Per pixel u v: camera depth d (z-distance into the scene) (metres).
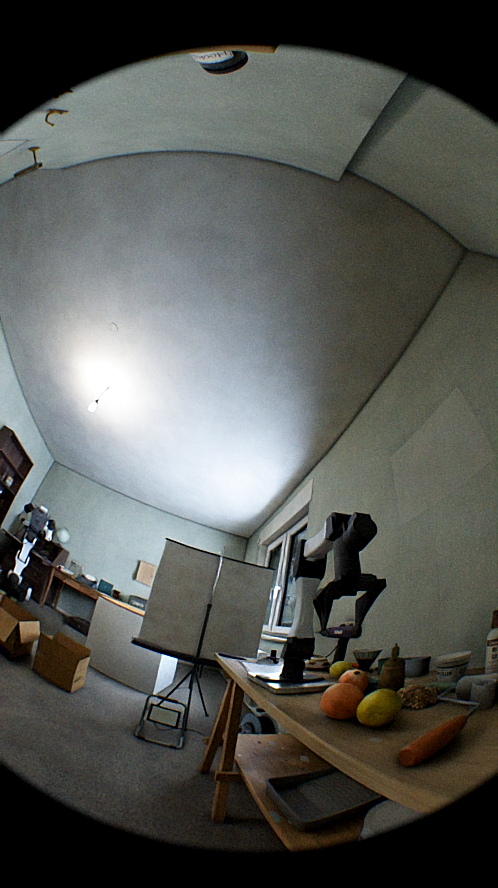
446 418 0.916
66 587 2.671
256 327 1.532
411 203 0.619
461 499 0.712
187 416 2.282
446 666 0.295
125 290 1.369
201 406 2.159
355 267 1.077
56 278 1.214
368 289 1.163
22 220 0.668
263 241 1.063
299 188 0.753
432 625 0.569
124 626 1.548
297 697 0.351
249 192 0.810
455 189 0.272
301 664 0.488
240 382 1.902
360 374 1.640
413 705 0.191
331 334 1.466
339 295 1.247
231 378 1.887
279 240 1.044
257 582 1.862
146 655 1.402
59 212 0.745
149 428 2.511
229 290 1.348
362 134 0.196
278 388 1.884
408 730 0.122
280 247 1.079
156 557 3.612
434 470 0.925
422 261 0.896
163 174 0.689
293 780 0.216
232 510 3.562
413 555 0.865
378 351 1.467
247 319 1.495
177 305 1.462
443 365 0.983
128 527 3.739
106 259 1.154
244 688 0.432
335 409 1.927
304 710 0.268
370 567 1.122
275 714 0.262
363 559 1.213
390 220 0.771
